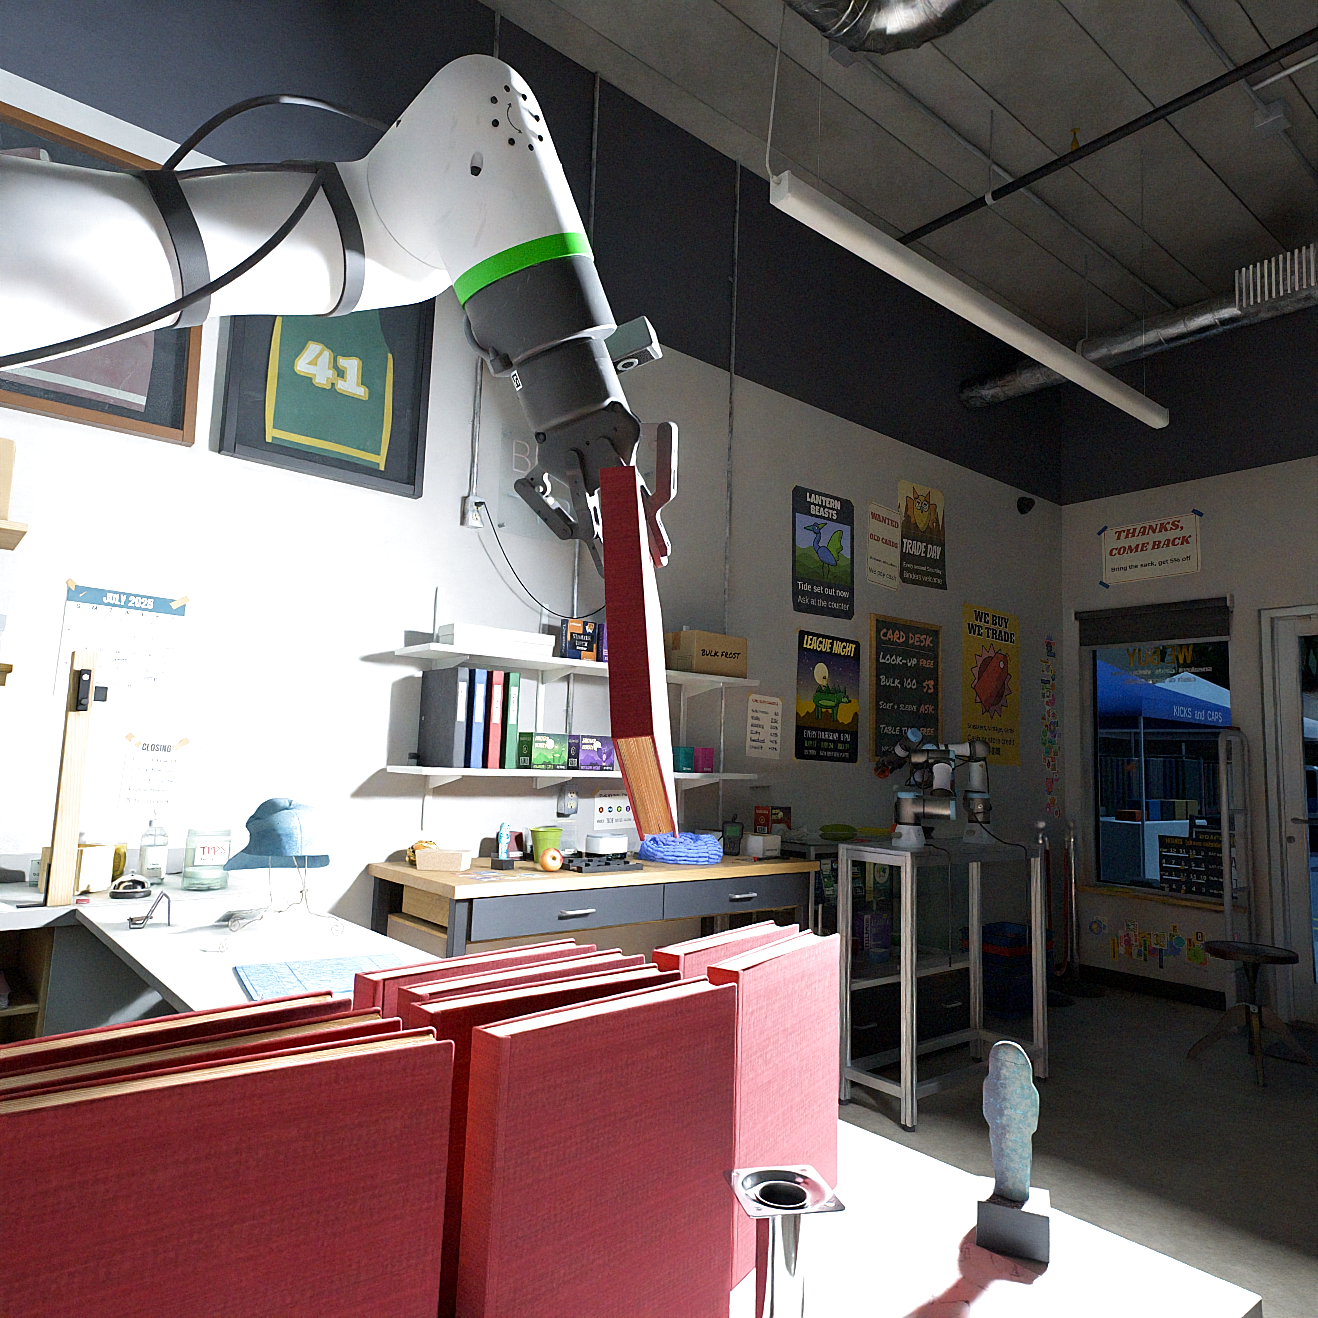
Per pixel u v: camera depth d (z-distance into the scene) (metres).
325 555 2.926
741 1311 0.608
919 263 2.901
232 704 2.724
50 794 2.430
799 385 4.457
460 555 3.231
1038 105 3.860
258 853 1.648
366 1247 0.444
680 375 3.958
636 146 3.875
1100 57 3.602
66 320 0.570
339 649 2.936
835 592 4.536
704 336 4.064
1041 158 4.186
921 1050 3.772
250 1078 0.420
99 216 0.569
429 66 3.275
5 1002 1.992
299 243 0.657
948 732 5.089
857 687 4.600
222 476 2.746
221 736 2.700
